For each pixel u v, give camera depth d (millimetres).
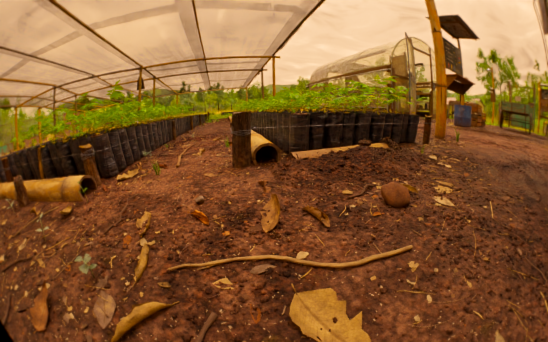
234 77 8692
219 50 4694
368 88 873
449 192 388
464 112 2452
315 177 550
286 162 661
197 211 355
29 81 1383
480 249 179
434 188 426
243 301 173
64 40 1342
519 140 1194
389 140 849
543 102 2273
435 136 1269
